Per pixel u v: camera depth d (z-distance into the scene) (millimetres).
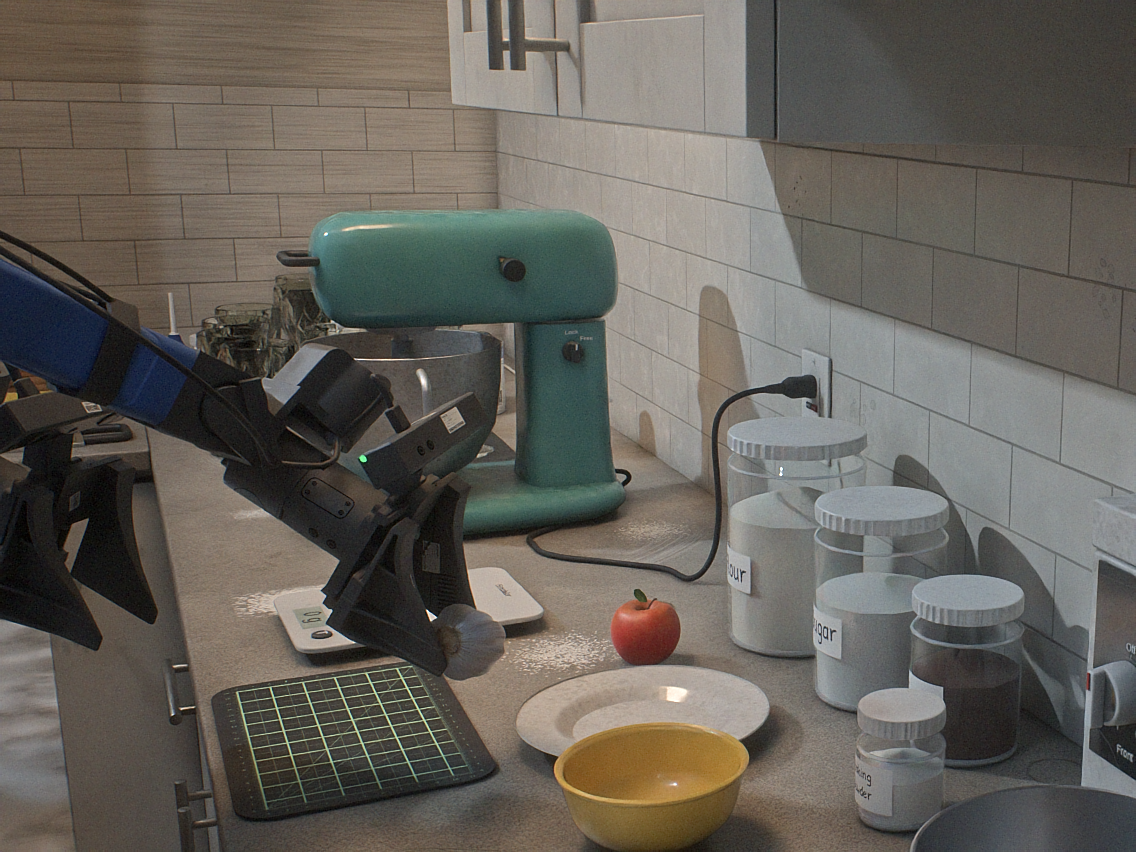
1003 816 936
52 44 2440
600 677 1304
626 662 1387
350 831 1061
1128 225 1117
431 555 1155
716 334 1890
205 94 2560
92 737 2156
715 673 1319
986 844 934
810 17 879
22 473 1130
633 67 1043
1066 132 983
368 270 1659
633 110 1052
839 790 1151
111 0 2467
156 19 2505
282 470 1087
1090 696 1011
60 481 1119
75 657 2123
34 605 1110
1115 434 1157
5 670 1317
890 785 1075
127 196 2536
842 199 1538
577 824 1020
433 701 1278
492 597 1492
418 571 1161
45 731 1200
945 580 1230
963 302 1342
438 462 1724
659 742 1107
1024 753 1227
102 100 2487
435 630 1123
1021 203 1243
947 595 1193
